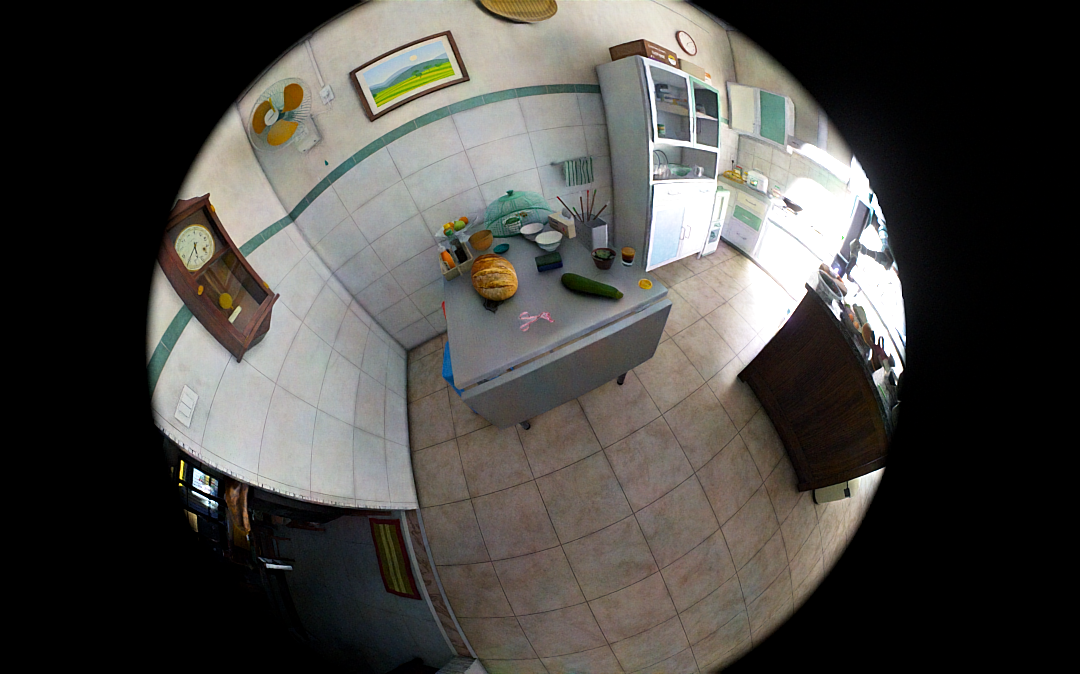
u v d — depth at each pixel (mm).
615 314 565
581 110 778
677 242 1359
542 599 562
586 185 1232
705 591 298
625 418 1064
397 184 860
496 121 765
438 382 1527
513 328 625
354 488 652
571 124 856
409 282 1367
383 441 1038
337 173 624
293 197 543
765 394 715
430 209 1060
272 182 369
